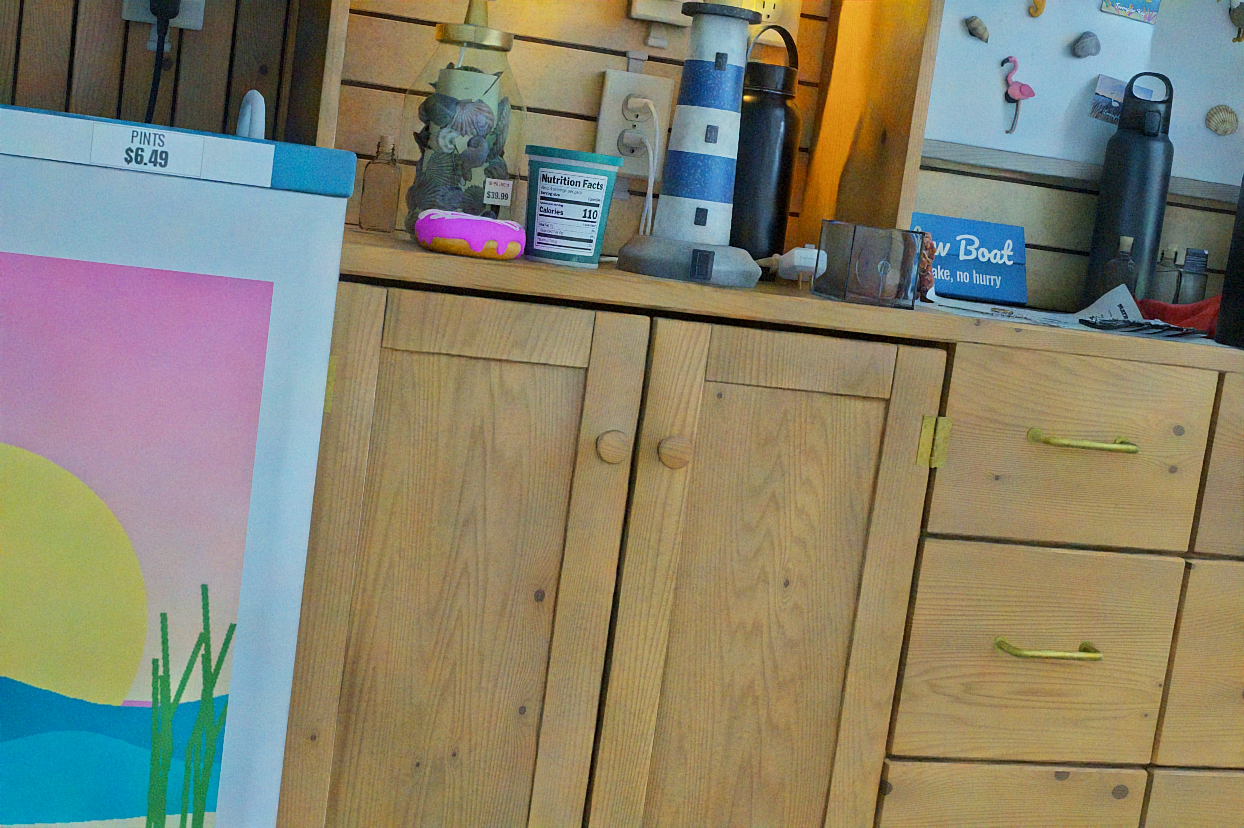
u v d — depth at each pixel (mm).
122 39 1877
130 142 1250
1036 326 1773
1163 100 2144
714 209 1749
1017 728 1839
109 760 1315
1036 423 1789
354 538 1607
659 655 1711
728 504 1712
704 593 1720
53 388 1261
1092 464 1815
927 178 2156
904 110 1877
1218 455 1857
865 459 1747
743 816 1771
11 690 1286
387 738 1652
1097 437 1812
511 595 1664
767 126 1926
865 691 1782
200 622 1318
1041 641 1831
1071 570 1828
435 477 1625
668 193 1758
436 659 1653
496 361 1624
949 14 2115
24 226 1239
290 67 1931
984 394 1767
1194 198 2266
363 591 1623
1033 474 1797
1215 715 1908
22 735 1294
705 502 1705
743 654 1742
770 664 1753
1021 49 2149
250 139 1275
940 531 1777
